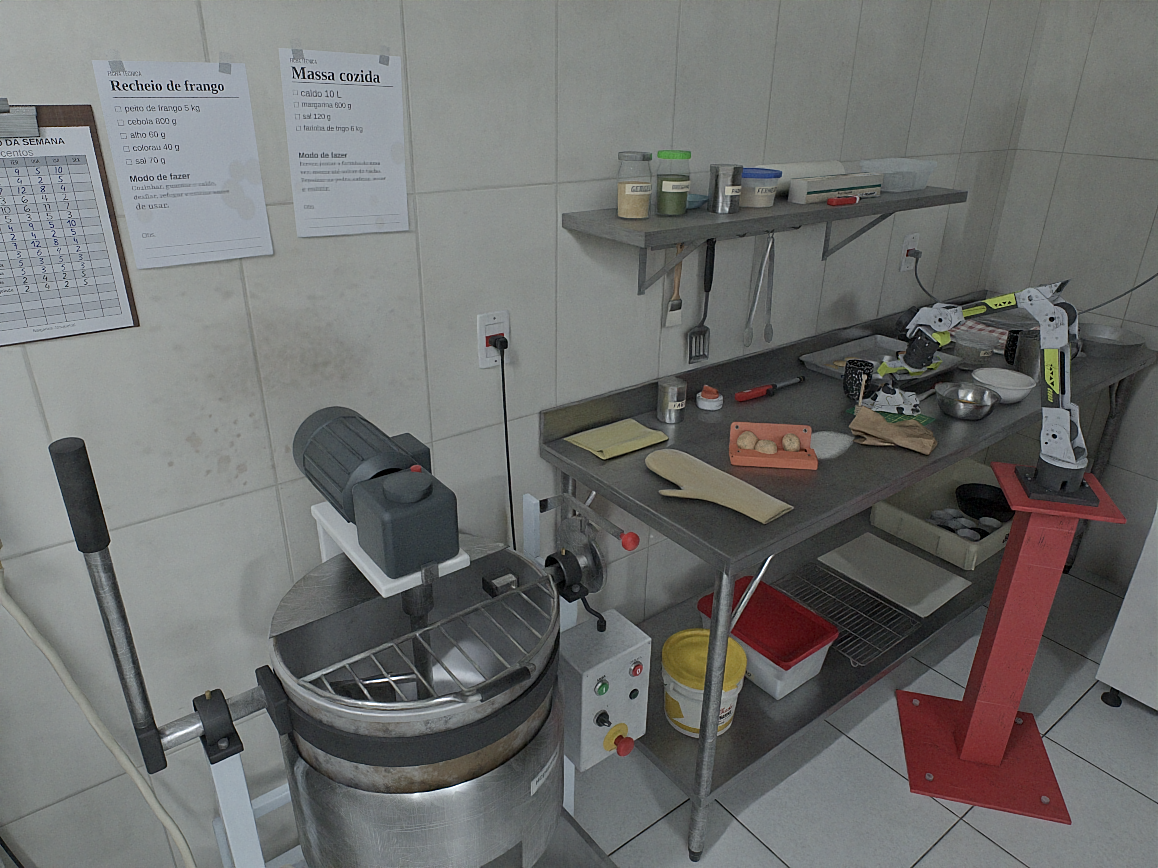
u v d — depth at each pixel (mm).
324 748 1050
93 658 1381
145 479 1334
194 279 1276
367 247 1437
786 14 1882
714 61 1794
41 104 1080
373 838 1080
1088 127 2592
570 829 1529
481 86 1468
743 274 2104
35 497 1240
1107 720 2242
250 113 1244
